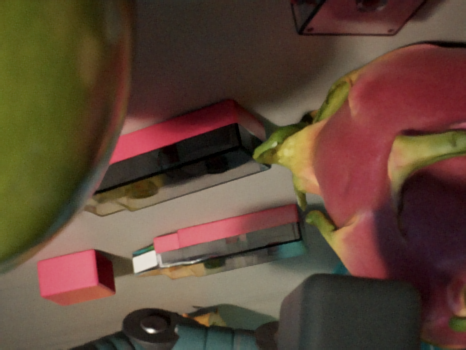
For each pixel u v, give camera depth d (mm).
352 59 246
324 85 258
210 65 235
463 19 235
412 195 204
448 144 199
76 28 108
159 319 236
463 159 198
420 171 203
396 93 219
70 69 107
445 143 199
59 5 105
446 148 199
